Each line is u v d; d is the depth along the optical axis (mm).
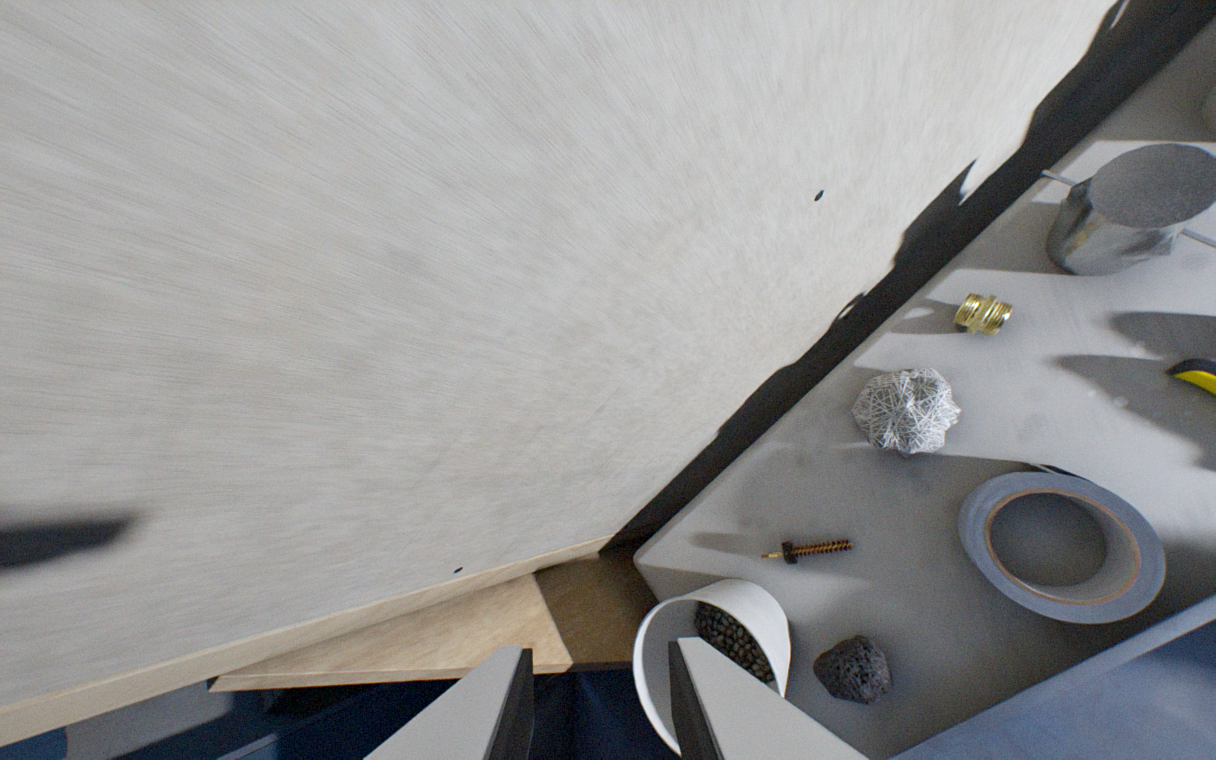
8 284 96
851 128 243
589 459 360
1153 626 310
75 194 92
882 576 429
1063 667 356
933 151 328
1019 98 352
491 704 65
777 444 500
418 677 347
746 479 512
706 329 316
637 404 338
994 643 380
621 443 376
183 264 111
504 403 235
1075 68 378
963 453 413
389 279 147
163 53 86
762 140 207
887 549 430
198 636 222
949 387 392
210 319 124
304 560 229
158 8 82
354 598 291
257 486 176
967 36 246
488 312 183
